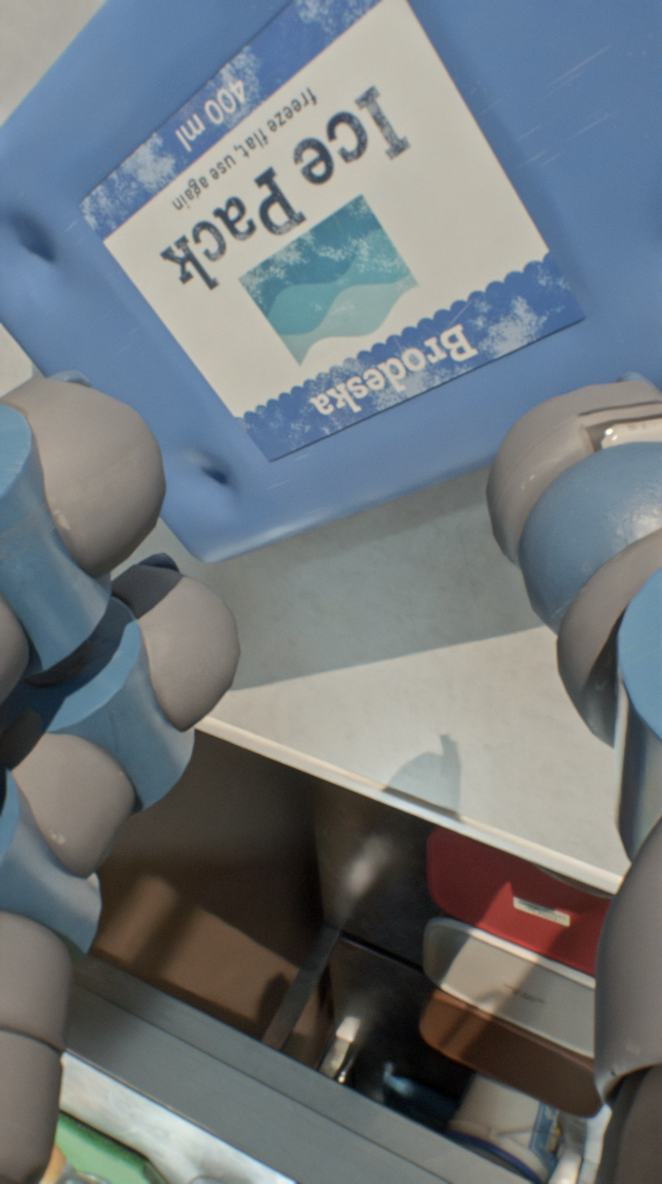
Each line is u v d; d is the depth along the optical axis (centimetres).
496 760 25.7
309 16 12.3
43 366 18.9
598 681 8.7
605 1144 6.4
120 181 15.3
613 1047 6.6
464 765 26.5
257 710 29.6
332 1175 64.1
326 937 198.7
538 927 130.6
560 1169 251.1
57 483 9.4
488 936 139.7
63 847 10.6
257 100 13.3
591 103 11.3
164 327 16.8
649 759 7.6
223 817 144.7
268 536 19.2
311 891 197.9
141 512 10.1
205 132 14.0
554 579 9.6
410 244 13.7
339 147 13.2
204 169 14.4
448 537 21.2
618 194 11.9
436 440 15.6
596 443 9.9
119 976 76.6
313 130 13.2
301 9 12.2
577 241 12.5
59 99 14.7
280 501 18.3
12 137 15.7
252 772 150.2
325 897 192.7
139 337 17.2
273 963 188.2
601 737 9.3
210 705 12.3
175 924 139.7
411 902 177.3
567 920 126.0
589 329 13.2
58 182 15.7
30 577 9.4
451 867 130.8
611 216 12.1
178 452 18.8
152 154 14.7
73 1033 71.6
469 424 15.1
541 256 12.9
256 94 13.3
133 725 11.4
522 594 21.3
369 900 184.6
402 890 175.9
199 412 17.7
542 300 13.3
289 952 196.0
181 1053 70.2
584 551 9.2
